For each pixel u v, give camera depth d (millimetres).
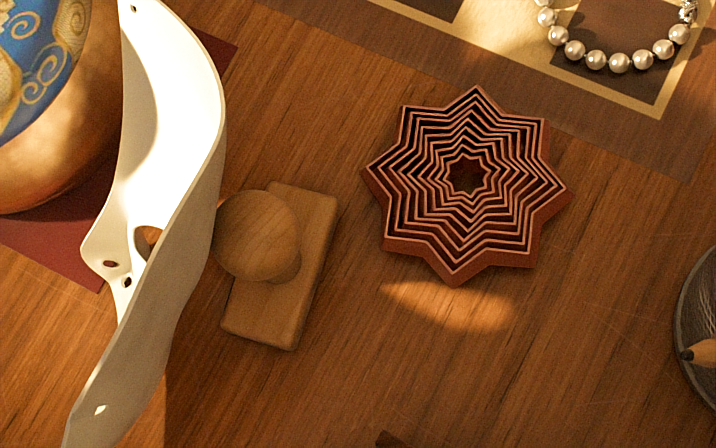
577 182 448
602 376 424
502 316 436
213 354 447
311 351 442
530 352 430
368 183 447
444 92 467
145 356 348
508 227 428
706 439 412
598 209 443
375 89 472
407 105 446
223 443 436
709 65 455
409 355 436
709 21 460
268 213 385
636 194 443
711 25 460
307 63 480
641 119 452
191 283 364
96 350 454
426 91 469
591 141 452
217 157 347
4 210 456
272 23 488
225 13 493
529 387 426
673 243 435
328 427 432
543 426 421
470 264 425
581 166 450
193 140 402
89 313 459
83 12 411
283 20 488
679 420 415
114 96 451
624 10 467
